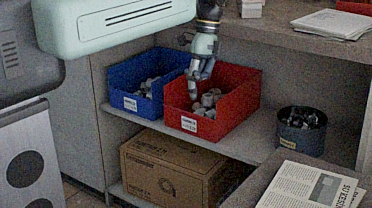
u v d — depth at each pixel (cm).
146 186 171.5
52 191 75.8
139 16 67.0
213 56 109.9
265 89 161.3
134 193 177.5
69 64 162.9
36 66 64.0
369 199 97.3
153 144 172.3
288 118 137.2
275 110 160.9
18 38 60.7
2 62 59.9
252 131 147.9
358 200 93.3
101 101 168.1
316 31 104.9
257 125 151.4
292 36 105.8
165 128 150.8
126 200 178.7
